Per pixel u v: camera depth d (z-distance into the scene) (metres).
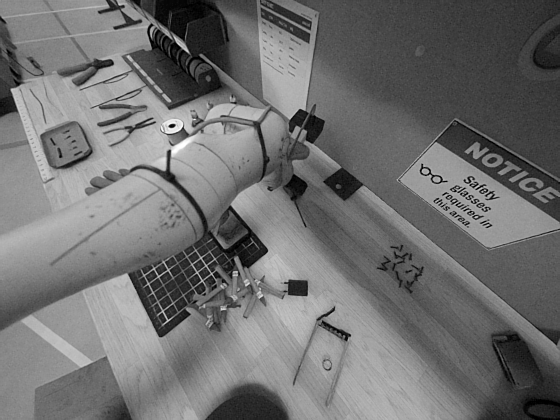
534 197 0.266
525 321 0.424
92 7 3.106
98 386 0.485
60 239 0.086
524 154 0.251
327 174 0.593
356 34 0.321
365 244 0.496
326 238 0.500
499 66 0.224
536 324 0.371
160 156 0.140
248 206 0.536
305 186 0.442
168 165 0.113
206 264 0.460
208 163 0.146
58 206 0.520
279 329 0.407
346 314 0.423
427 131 0.325
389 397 0.361
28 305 0.085
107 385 0.487
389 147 0.397
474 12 0.214
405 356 0.391
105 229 0.096
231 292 0.436
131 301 0.422
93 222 0.094
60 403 0.468
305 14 0.364
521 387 0.363
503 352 0.382
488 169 0.289
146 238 0.110
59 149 0.600
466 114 0.273
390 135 0.380
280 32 0.432
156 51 0.886
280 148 0.216
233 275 0.429
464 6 0.217
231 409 0.270
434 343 0.402
